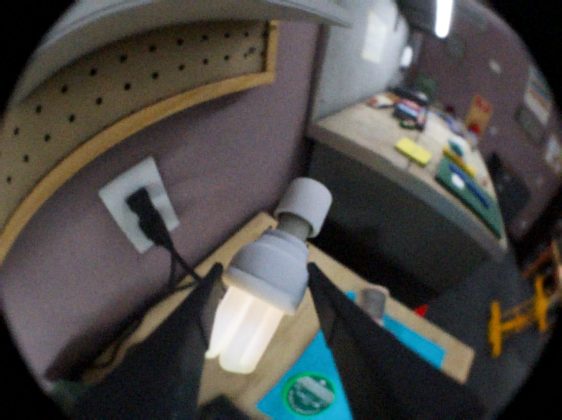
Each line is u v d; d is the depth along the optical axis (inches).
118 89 3.76
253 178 14.38
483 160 56.36
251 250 3.81
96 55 2.37
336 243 22.65
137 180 6.87
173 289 11.65
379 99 25.76
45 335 3.26
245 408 7.57
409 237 15.62
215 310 3.30
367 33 13.64
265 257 3.64
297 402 7.08
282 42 8.55
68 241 4.85
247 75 7.35
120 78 3.58
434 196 12.04
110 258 7.28
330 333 2.67
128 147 5.94
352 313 2.53
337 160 16.37
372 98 25.24
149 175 7.28
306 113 15.06
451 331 34.16
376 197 15.88
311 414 6.58
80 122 3.22
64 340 4.72
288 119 13.65
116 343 8.40
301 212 4.39
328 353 10.08
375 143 14.89
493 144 48.48
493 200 12.02
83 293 6.11
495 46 19.28
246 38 6.07
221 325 3.27
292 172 19.00
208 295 2.99
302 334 10.99
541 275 30.02
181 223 10.73
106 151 5.17
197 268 13.18
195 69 5.52
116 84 3.59
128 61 3.41
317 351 10.16
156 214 8.10
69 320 5.24
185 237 11.60
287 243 4.04
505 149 44.05
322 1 2.77
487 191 13.76
